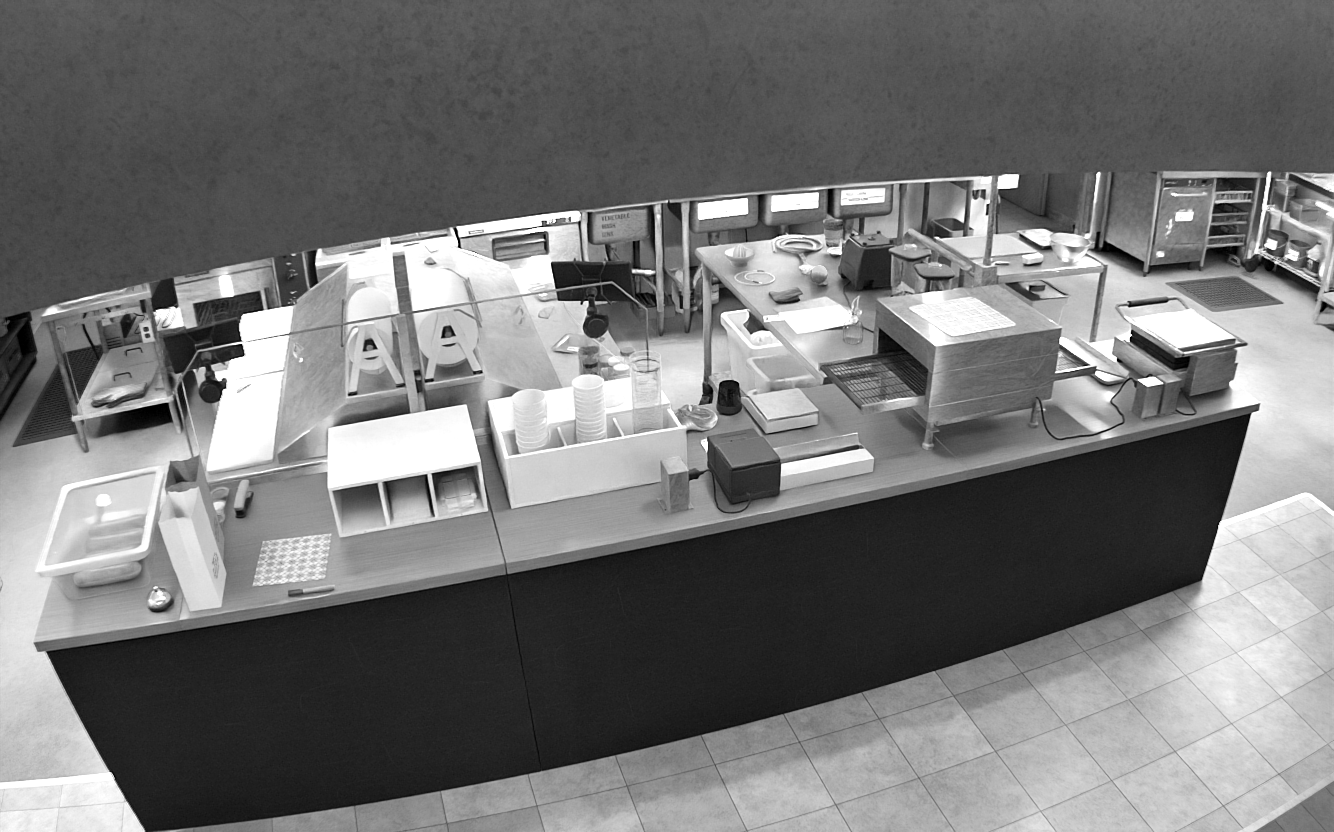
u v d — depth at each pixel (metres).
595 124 0.786
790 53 0.811
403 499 2.871
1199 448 3.553
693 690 3.193
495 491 2.991
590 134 0.788
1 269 0.641
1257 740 3.154
